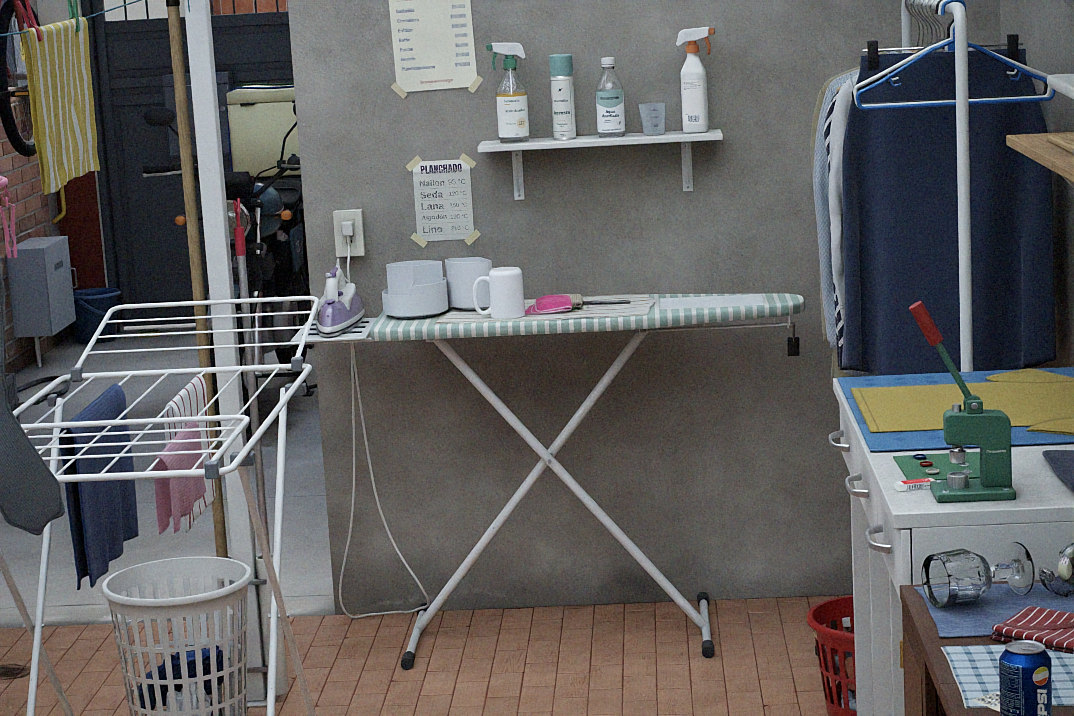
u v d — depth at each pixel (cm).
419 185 552.5
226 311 492.6
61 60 364.1
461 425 564.7
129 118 1030.1
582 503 567.3
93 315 1013.5
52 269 955.7
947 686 281.8
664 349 558.1
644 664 523.0
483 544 547.6
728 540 567.4
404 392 563.7
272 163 892.2
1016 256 460.4
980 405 332.8
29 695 411.2
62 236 981.5
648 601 571.8
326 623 569.6
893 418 388.2
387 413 565.0
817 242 550.6
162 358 970.0
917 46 493.4
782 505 564.7
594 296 545.4
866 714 443.3
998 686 280.4
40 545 664.0
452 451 566.2
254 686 510.2
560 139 538.7
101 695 523.1
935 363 462.5
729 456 562.8
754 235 551.0
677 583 570.3
